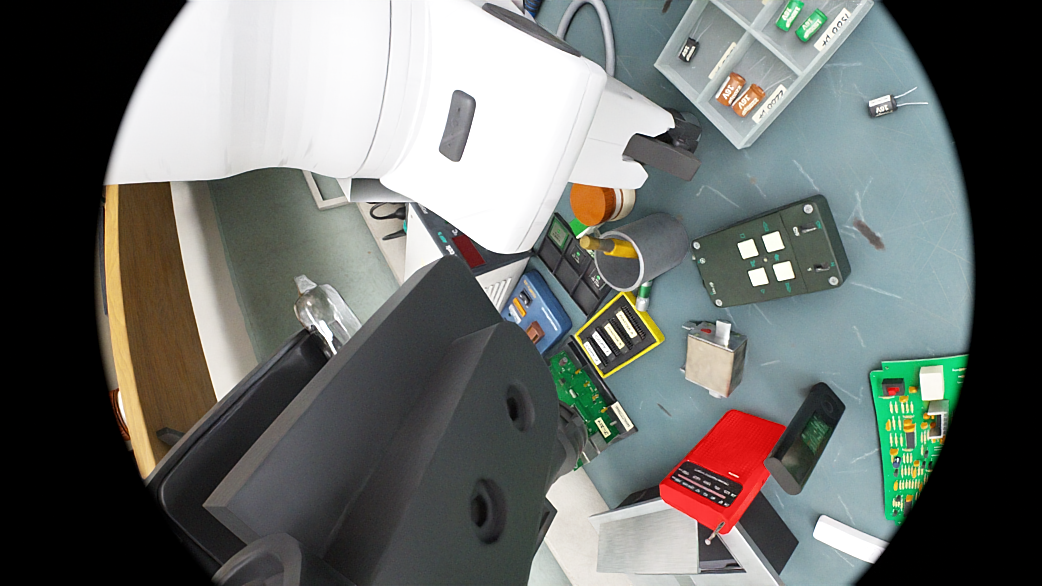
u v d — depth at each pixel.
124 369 0.242
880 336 0.242
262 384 0.054
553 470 0.068
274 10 0.084
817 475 0.309
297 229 0.745
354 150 0.120
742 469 0.291
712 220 0.322
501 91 0.104
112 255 0.280
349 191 0.139
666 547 0.357
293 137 0.108
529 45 0.096
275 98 0.095
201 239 0.663
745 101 0.255
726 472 0.292
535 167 0.108
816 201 0.236
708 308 0.352
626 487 0.552
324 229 0.766
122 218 0.313
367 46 0.100
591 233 0.443
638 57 0.324
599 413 0.500
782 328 0.301
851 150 0.225
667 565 0.345
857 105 0.213
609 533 0.470
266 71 0.089
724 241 0.293
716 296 0.314
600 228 0.429
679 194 0.339
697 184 0.322
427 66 0.113
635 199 0.379
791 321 0.293
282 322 0.638
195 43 0.073
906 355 0.230
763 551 0.325
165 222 0.505
